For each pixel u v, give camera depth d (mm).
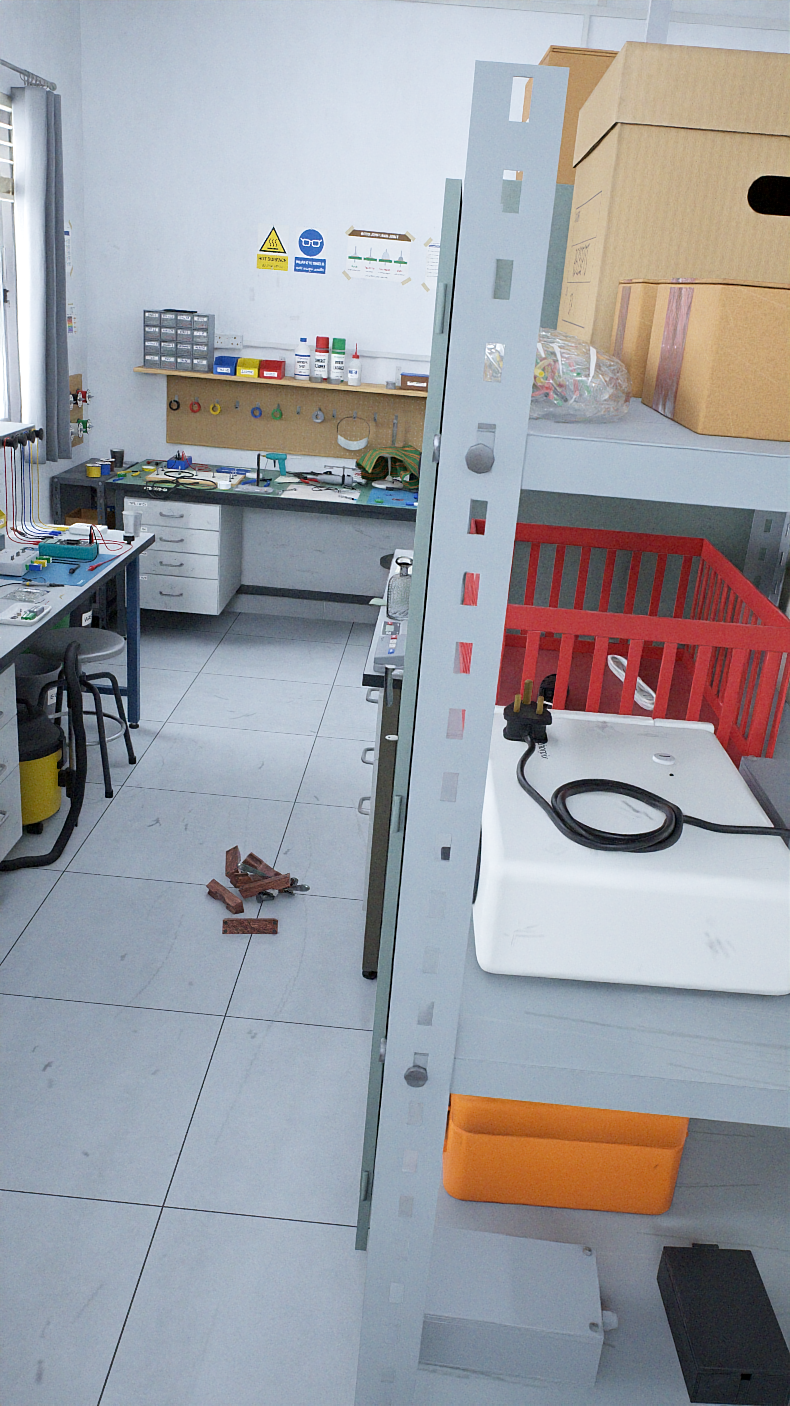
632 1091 693
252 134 5103
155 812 3685
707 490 561
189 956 2937
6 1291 1953
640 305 781
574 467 561
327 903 3238
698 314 625
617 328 904
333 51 4968
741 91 903
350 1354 1891
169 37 4984
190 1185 2209
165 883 3271
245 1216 2148
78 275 5261
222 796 3835
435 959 788
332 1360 1878
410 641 1577
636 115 913
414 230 5208
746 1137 1192
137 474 5185
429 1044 685
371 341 5392
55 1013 2674
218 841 3534
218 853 3462
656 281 775
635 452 557
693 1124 1204
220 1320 1932
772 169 925
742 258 949
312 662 5224
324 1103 2457
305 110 5057
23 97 4279
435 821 631
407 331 5367
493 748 908
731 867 748
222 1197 2187
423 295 5306
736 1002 768
